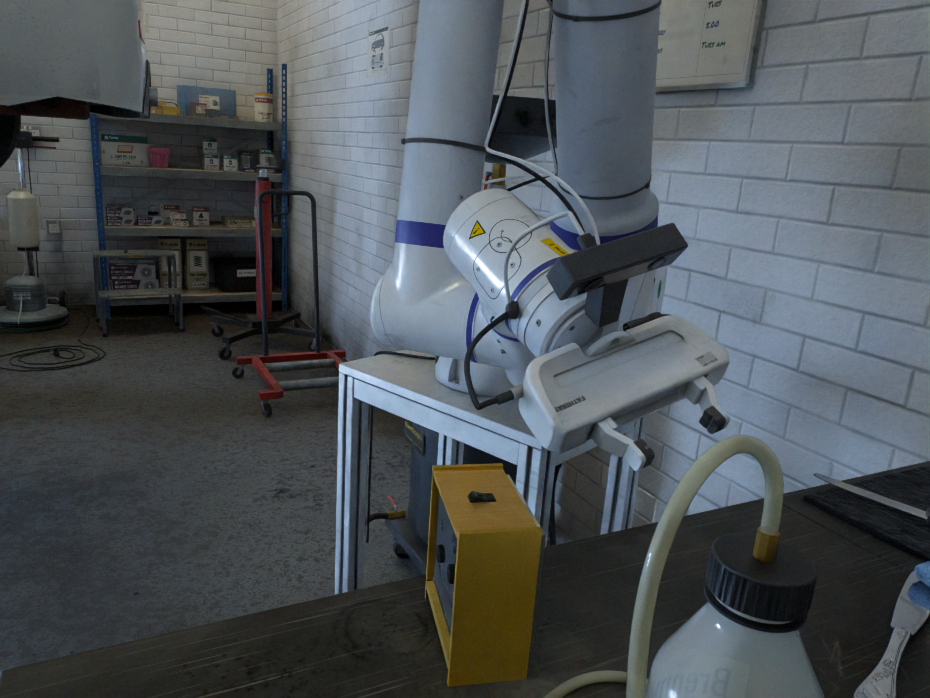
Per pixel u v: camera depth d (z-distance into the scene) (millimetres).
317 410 3361
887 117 1272
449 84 806
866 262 1324
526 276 671
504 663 441
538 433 601
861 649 499
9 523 2244
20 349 3962
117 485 2528
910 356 1263
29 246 4411
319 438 3046
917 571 568
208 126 5092
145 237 5101
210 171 4753
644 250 591
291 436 3047
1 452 2719
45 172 4724
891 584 582
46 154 4700
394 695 429
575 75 889
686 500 1778
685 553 608
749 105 1533
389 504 2525
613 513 1275
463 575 417
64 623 1811
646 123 930
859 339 1346
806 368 1451
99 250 4509
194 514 2371
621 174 954
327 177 4275
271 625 483
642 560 592
